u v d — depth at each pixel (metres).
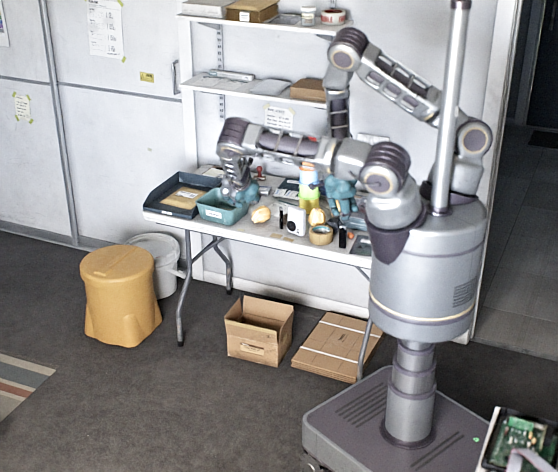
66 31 4.093
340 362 3.618
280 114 3.700
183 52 3.756
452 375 3.599
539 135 6.357
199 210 3.386
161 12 3.802
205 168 3.919
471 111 3.308
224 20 3.350
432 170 2.503
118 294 3.668
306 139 2.357
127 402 3.439
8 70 4.330
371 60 2.365
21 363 3.686
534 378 3.577
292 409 3.394
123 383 3.557
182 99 3.878
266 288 4.190
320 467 2.965
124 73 4.054
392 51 3.338
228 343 3.701
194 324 3.975
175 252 4.117
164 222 3.453
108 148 4.322
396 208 2.257
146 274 3.702
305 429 2.909
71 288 4.290
